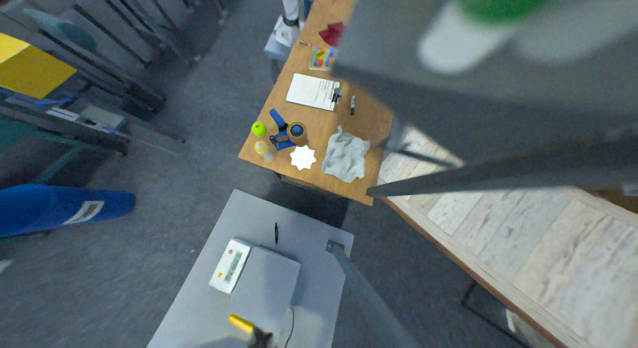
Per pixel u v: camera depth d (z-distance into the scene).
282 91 0.834
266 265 0.626
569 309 0.684
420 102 0.188
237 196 0.789
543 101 0.156
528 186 0.219
